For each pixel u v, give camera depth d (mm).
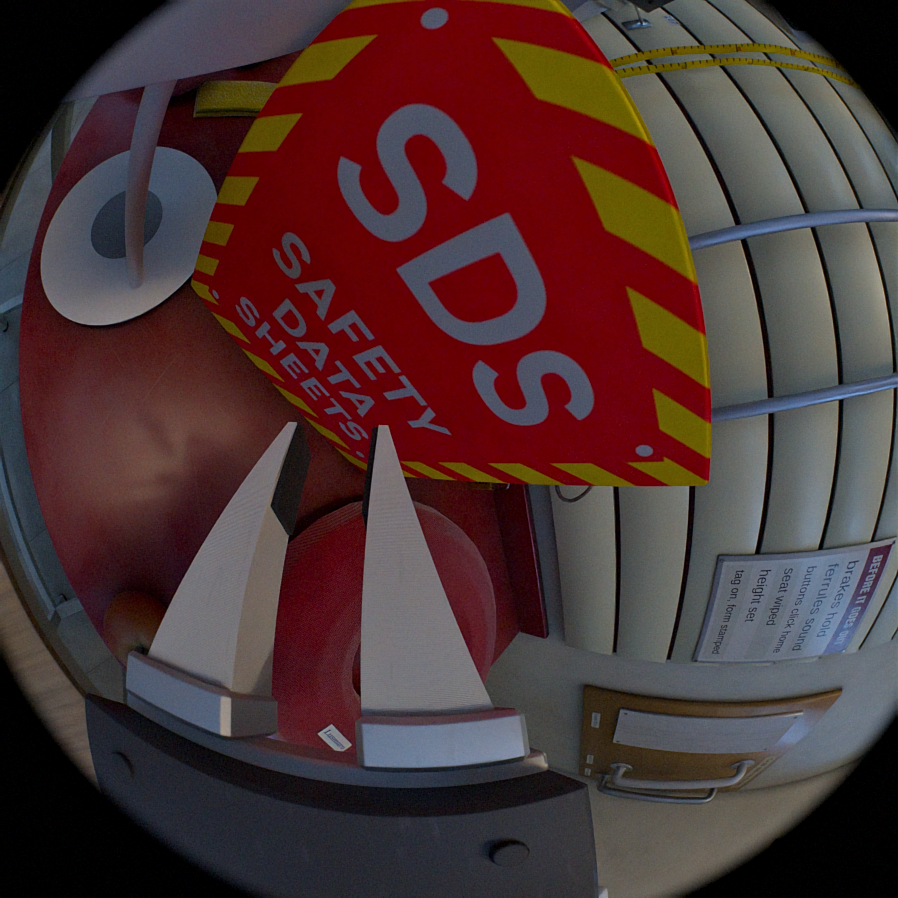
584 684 521
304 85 62
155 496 172
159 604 136
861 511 166
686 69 149
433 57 51
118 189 102
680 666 380
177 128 133
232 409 233
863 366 151
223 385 227
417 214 99
